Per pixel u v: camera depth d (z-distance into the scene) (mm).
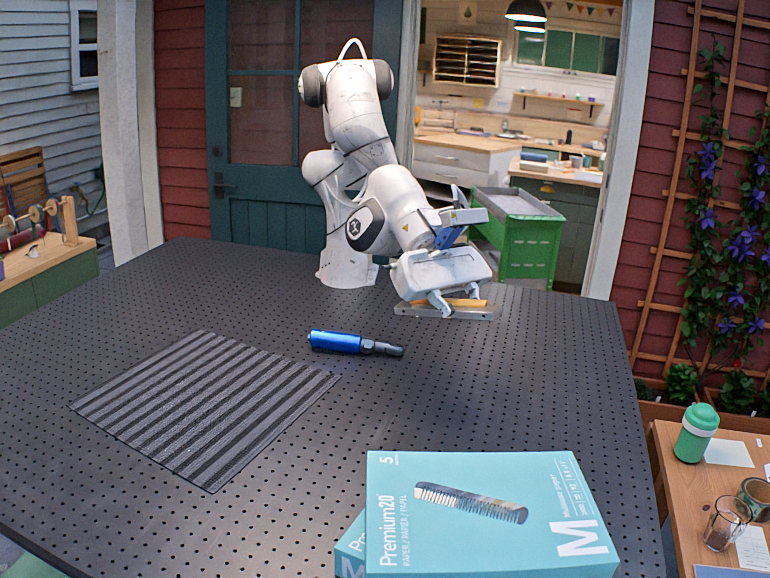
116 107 2003
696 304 2138
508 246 3009
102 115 2038
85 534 680
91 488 769
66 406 958
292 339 1268
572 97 5386
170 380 1072
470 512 635
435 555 571
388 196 974
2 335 1187
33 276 1898
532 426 992
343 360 1192
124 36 1921
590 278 2254
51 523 686
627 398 1082
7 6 3067
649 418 2129
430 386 1111
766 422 1963
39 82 3575
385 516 625
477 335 1327
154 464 841
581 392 1103
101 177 4453
